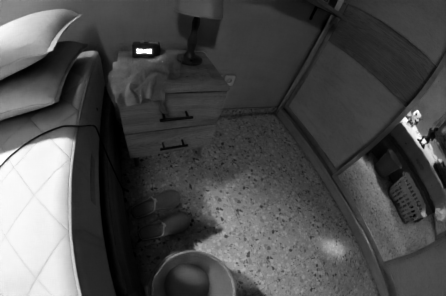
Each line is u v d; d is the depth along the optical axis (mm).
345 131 1060
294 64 1207
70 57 427
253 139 1337
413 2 337
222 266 535
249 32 883
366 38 744
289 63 1184
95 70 562
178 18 696
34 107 297
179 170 1014
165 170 990
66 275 186
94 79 540
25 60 208
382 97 768
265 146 1324
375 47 713
